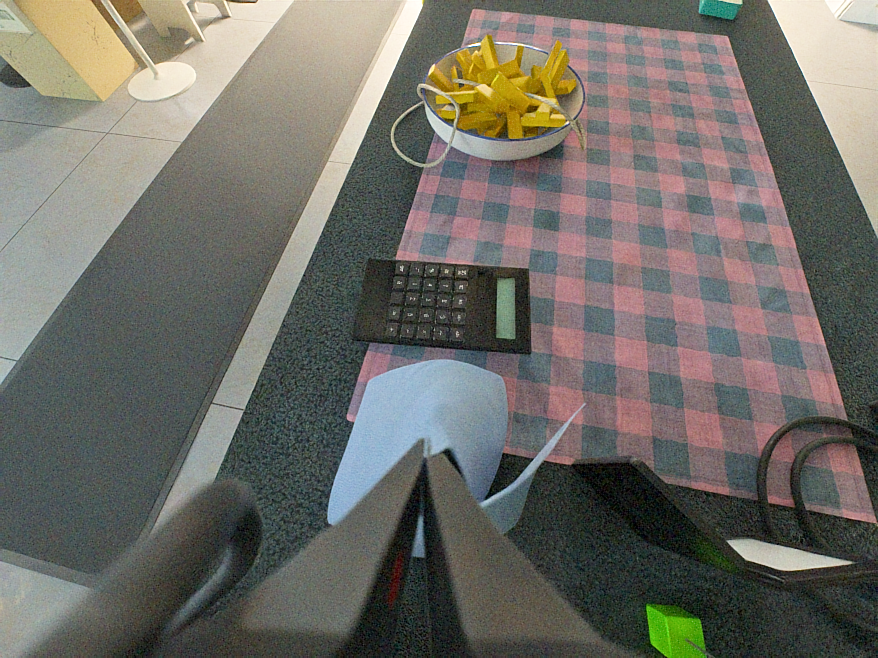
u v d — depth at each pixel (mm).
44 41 1534
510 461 292
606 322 347
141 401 1108
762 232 397
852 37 2074
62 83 1733
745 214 409
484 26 593
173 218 1440
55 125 1718
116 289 1291
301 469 290
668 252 384
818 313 352
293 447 297
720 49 564
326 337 342
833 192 426
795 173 440
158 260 1347
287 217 1439
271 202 1476
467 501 63
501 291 352
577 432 301
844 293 363
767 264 377
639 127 477
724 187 428
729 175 437
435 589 59
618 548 265
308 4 2223
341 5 2214
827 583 170
